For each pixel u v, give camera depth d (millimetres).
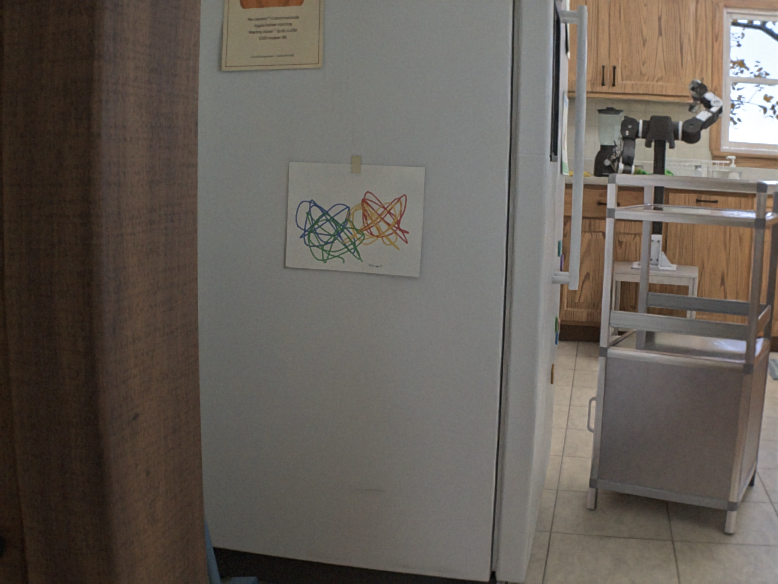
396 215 1777
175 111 650
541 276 1737
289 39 1772
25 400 589
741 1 4954
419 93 1734
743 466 2372
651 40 4820
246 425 1919
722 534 2323
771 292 2590
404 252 1782
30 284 574
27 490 600
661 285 4743
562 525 2408
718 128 5101
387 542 1888
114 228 576
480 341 1780
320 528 1917
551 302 2120
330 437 1880
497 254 1747
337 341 1845
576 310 4845
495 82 1699
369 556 1902
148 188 619
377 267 1799
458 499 1839
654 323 2369
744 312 2648
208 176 1855
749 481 2529
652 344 2505
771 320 2600
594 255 4781
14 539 624
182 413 693
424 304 1794
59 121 552
